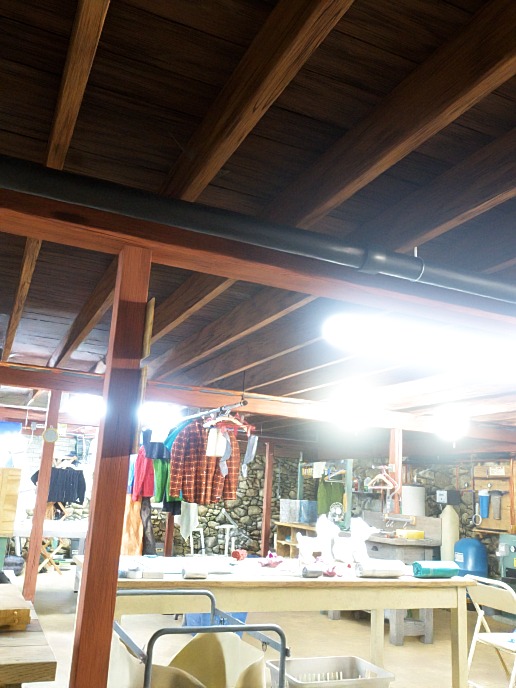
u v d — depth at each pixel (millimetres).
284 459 11334
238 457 5929
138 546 7634
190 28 1465
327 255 2001
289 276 2135
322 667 3530
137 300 1915
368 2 1356
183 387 5450
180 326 4185
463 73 1370
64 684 3679
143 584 2457
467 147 1884
